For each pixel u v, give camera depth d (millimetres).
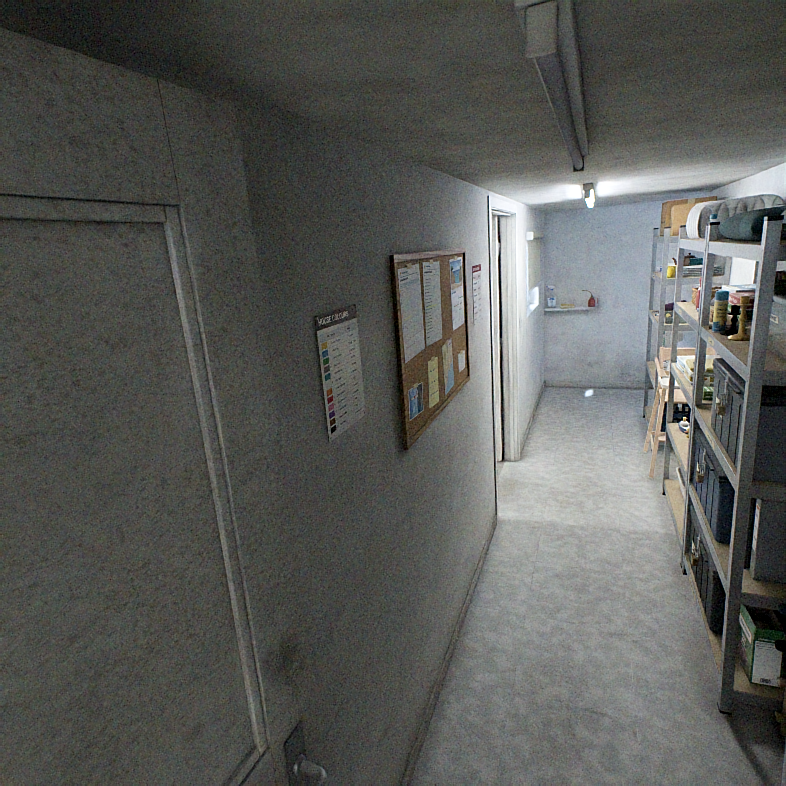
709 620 2235
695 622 2433
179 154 558
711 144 1909
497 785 1778
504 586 2760
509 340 4049
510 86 975
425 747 1923
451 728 1988
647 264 5679
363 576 1412
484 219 2802
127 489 535
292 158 1039
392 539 1613
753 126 1627
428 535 1972
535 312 5299
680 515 3122
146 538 558
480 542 2911
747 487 1746
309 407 1121
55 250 461
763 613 2056
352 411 1315
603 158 2012
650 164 2329
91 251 490
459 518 2433
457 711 2056
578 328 6098
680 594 2620
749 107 1350
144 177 522
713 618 2205
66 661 490
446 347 2113
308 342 1110
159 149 537
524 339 4530
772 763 1805
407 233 1674
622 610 2534
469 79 914
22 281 439
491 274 2978
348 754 1353
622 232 5681
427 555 1965
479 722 2004
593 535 3169
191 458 607
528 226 4572
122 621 539
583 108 1082
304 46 720
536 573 2849
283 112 1007
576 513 3431
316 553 1166
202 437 620
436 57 797
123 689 545
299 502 1092
